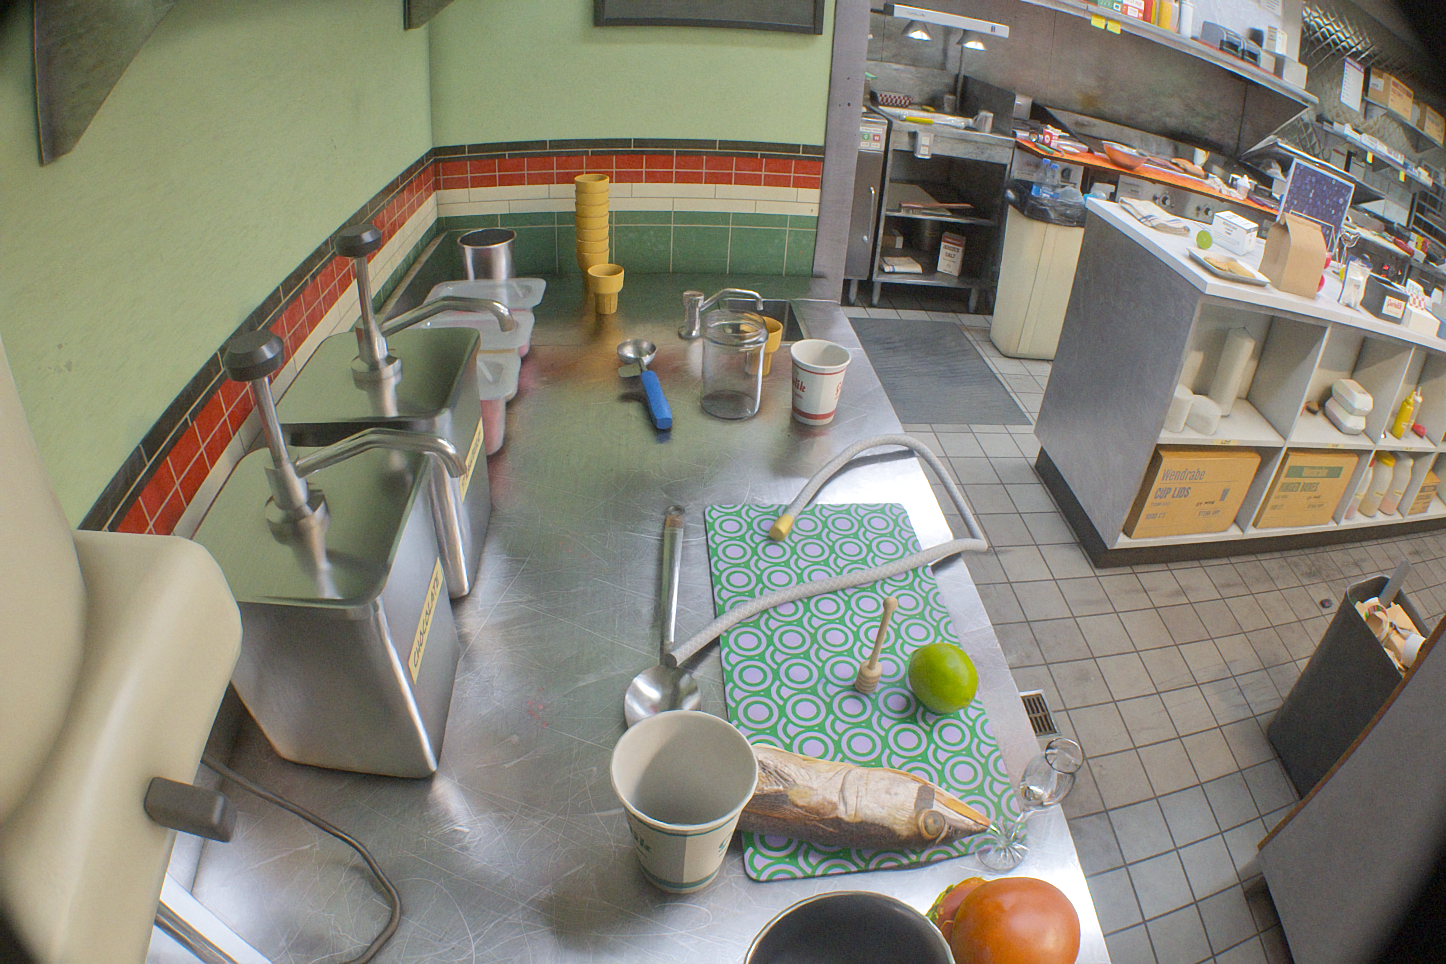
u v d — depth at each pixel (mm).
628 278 1404
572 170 1315
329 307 864
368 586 438
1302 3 3040
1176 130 3724
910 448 980
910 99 3413
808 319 1288
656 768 497
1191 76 3500
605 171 1321
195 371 557
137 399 466
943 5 3360
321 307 839
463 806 541
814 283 1426
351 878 471
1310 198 1948
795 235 1416
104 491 420
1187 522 2003
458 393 639
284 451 457
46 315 340
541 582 755
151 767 98
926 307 3620
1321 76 3348
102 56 283
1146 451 1822
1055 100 3663
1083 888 481
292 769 542
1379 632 1211
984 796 559
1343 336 1900
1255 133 3528
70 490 378
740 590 754
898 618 728
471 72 1188
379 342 635
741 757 464
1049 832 529
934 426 2717
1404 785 775
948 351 3223
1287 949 1009
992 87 3182
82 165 350
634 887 497
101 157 371
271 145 652
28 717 76
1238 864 1239
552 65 1197
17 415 89
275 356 411
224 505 489
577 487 884
